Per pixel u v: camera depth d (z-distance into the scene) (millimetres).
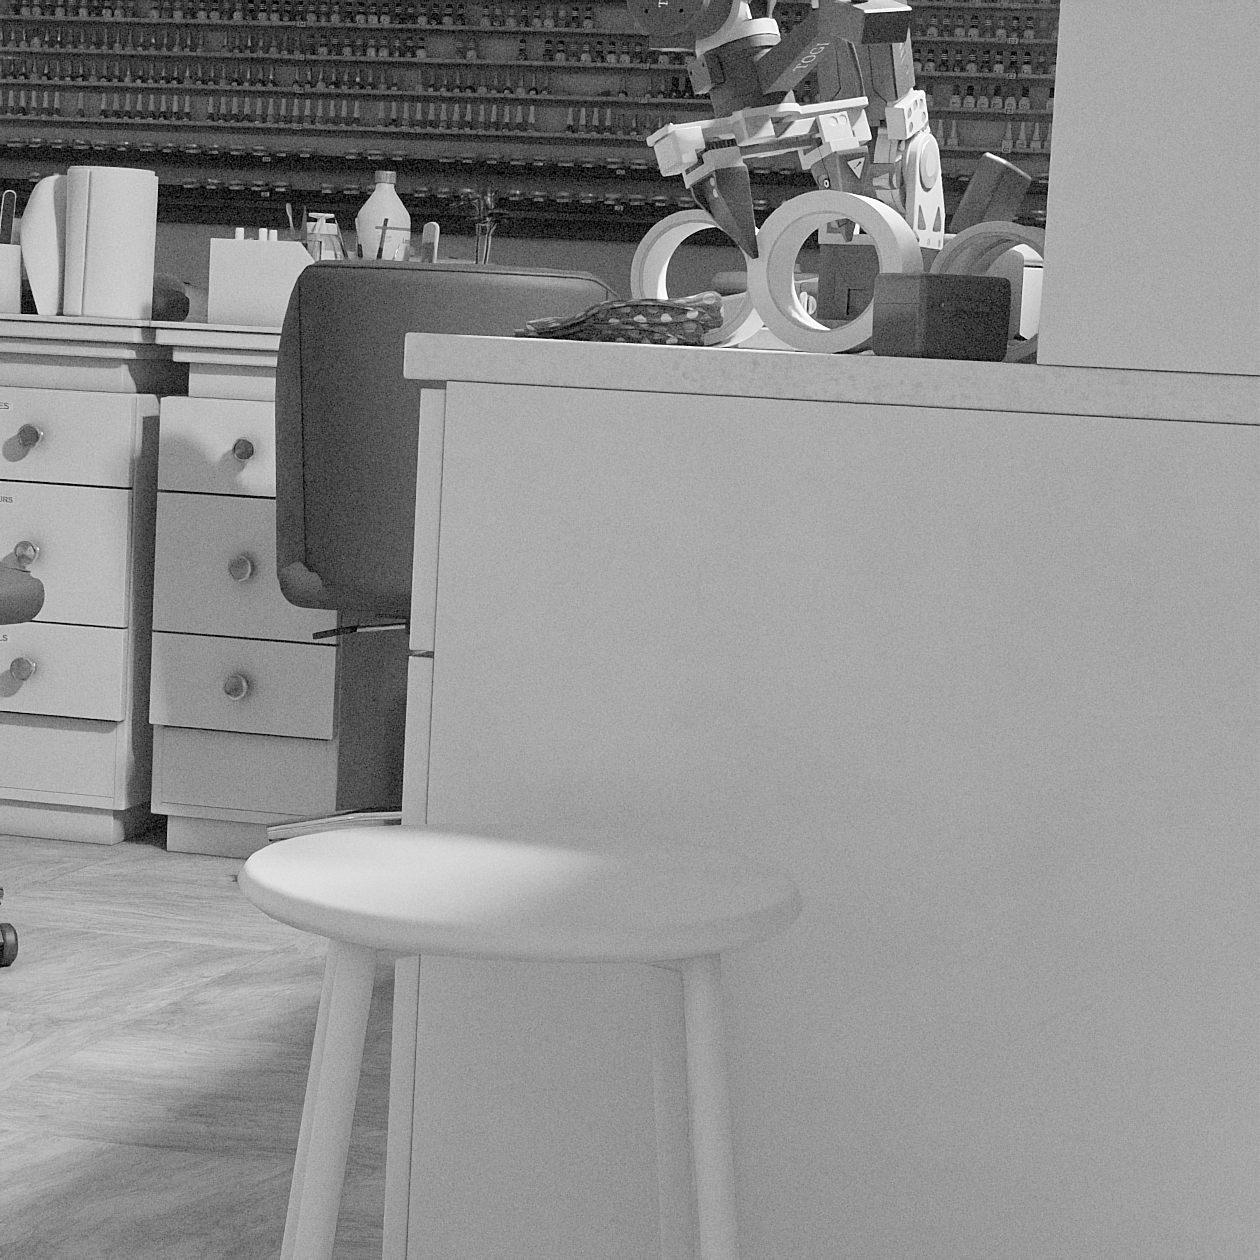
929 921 1780
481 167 7865
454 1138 1871
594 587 1816
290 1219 1725
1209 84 1697
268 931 3585
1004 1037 1775
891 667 1773
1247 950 1733
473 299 3487
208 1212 2437
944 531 1758
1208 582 1721
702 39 1876
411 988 1872
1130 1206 1764
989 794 1765
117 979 3282
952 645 1763
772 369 1776
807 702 1788
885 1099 1797
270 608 3989
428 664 1850
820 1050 1805
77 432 4039
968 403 1748
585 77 7874
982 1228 1788
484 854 1667
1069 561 1740
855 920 1792
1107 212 1718
